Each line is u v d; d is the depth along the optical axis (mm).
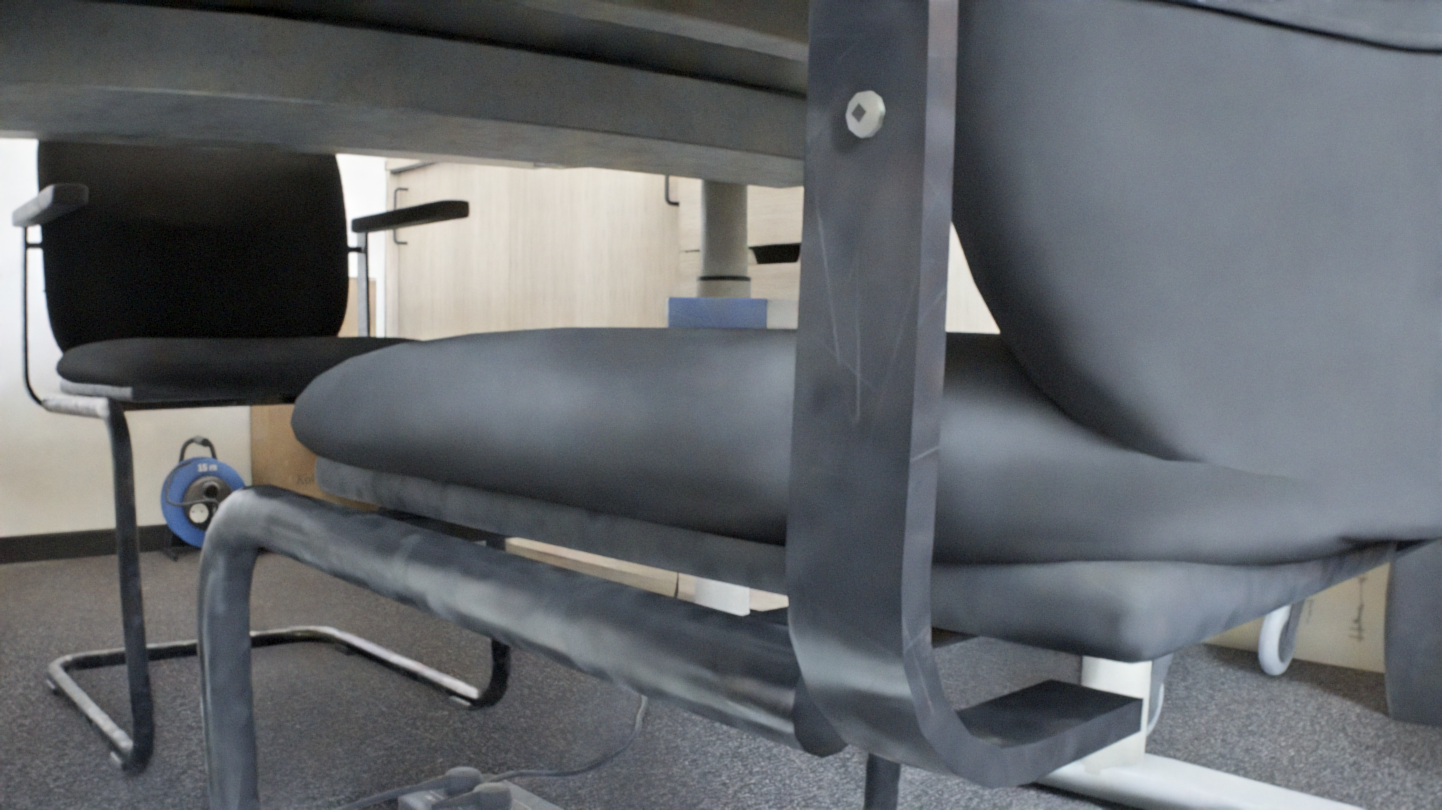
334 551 418
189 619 2051
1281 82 245
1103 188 234
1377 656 1692
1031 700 277
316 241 1776
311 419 463
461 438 375
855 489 216
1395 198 263
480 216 2736
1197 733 1466
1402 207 265
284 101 791
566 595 323
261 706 1572
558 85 938
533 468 350
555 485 351
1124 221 235
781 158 1106
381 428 414
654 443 309
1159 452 247
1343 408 257
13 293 2456
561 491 352
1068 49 229
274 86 785
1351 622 1728
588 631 310
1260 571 272
